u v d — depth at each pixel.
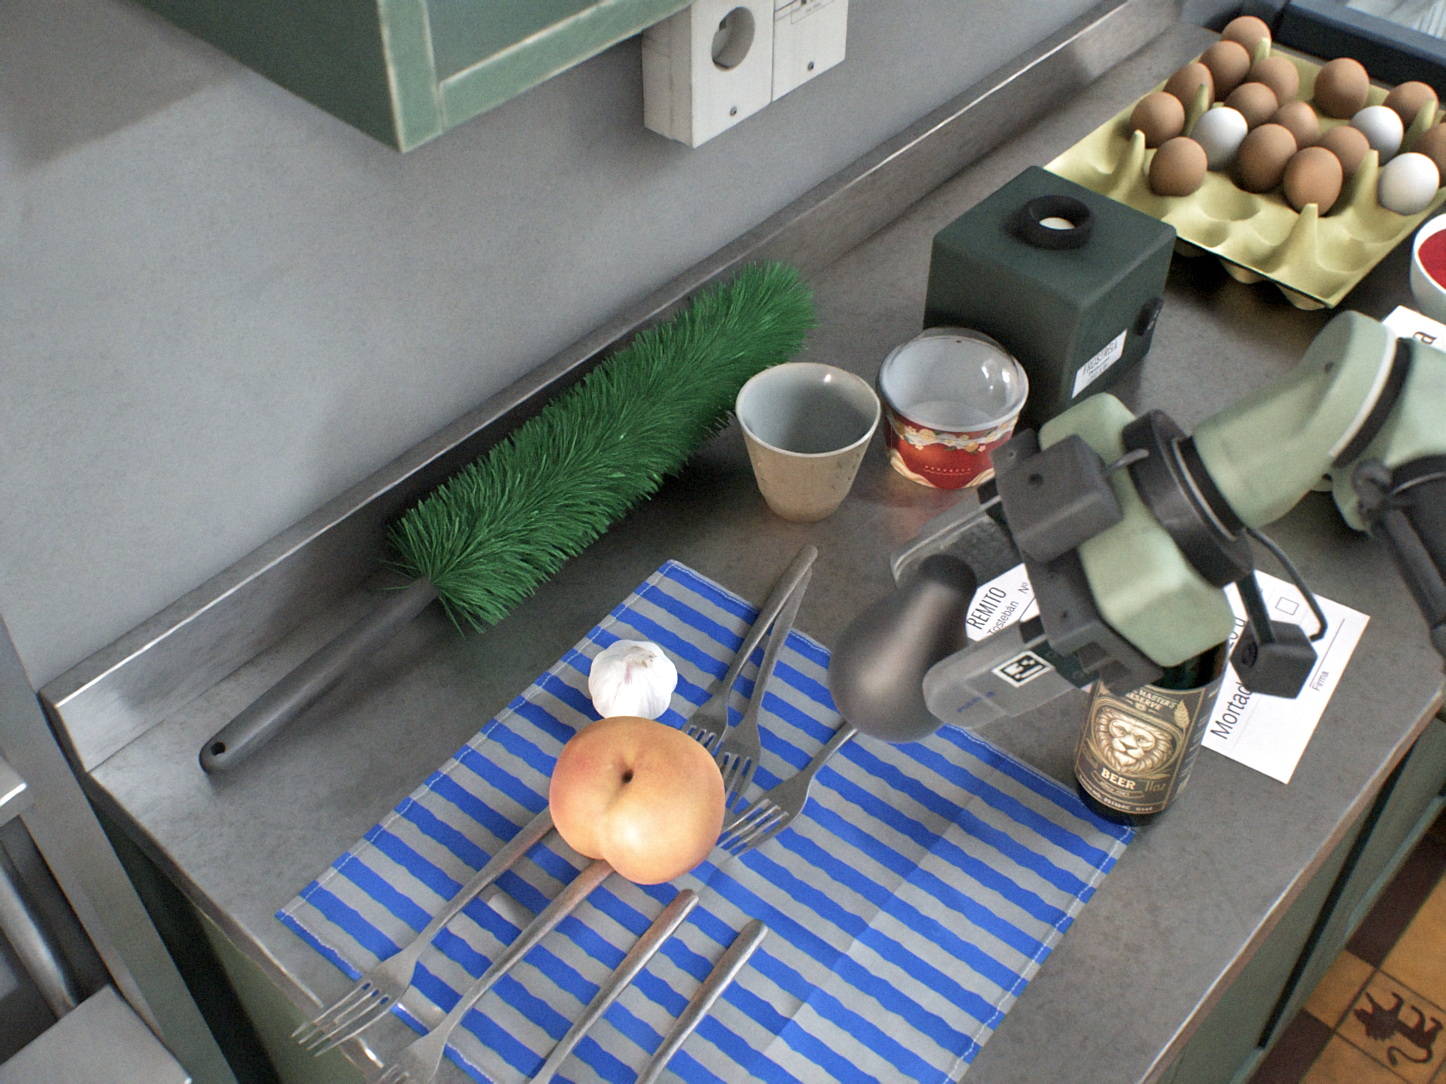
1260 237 1.232
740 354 1.047
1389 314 1.089
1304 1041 1.698
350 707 0.937
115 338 0.799
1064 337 1.048
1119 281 1.050
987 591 0.999
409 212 0.908
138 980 0.872
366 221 0.887
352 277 0.899
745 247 1.156
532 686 0.947
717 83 0.992
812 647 0.967
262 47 0.550
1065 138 1.368
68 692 0.869
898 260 1.245
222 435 0.883
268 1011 0.903
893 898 0.845
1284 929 1.201
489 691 0.945
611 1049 0.786
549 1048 0.785
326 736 0.923
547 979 0.813
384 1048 0.788
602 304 1.084
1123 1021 0.796
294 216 0.847
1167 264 1.100
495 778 0.900
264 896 0.848
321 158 0.842
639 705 0.899
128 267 0.784
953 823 0.878
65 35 0.702
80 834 0.809
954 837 0.871
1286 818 0.880
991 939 0.828
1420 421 0.533
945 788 0.894
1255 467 0.568
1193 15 1.574
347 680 0.952
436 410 1.008
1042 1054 0.784
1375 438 0.549
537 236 1.000
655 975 0.814
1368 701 0.937
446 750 0.915
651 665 0.906
